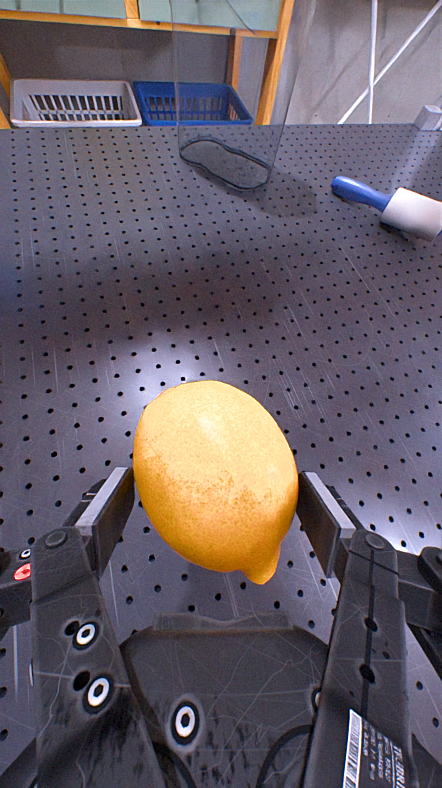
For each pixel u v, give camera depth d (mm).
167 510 92
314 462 281
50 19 759
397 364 347
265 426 106
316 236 433
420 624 70
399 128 636
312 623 228
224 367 314
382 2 1275
